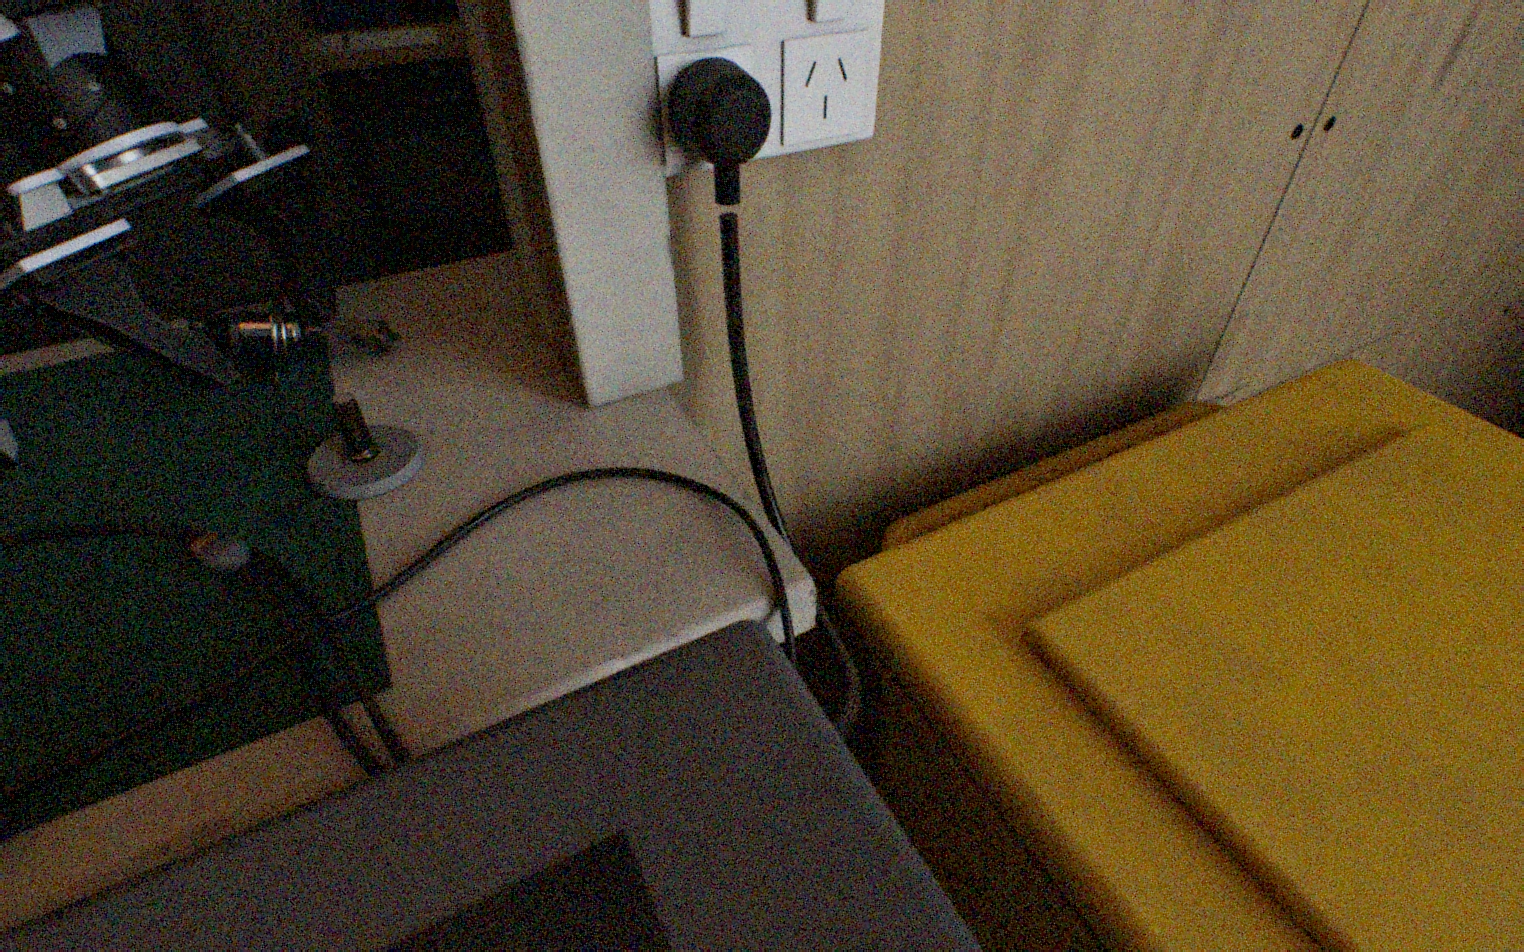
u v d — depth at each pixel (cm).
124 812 22.5
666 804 13.9
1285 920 30.1
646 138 31.2
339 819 13.7
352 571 29.4
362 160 214.5
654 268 34.7
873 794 14.2
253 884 12.9
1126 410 64.8
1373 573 42.1
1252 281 62.4
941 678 38.6
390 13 224.6
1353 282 71.1
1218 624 39.5
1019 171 43.3
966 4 35.7
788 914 12.5
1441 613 40.0
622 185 31.8
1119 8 40.1
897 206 40.7
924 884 12.9
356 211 282.2
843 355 45.1
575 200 31.2
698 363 40.4
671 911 12.6
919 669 39.2
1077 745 35.7
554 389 38.8
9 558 30.0
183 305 234.3
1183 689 36.6
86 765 23.5
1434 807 32.3
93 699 25.2
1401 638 38.8
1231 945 29.4
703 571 29.5
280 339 37.2
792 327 42.0
